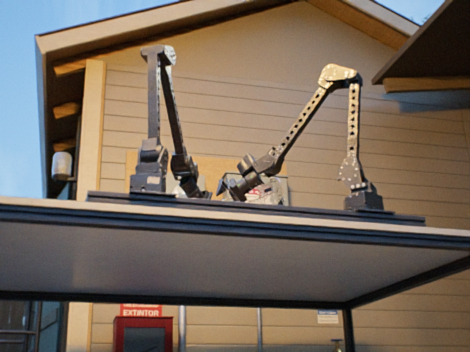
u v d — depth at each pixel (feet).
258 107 12.866
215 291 9.635
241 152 12.399
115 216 5.872
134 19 12.022
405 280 9.040
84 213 5.795
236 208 6.299
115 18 11.983
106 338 10.518
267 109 12.903
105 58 12.402
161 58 6.909
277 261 7.875
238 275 8.595
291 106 13.075
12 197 5.620
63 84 13.371
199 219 6.109
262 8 14.041
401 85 12.824
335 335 11.544
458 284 12.568
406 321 11.997
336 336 11.542
